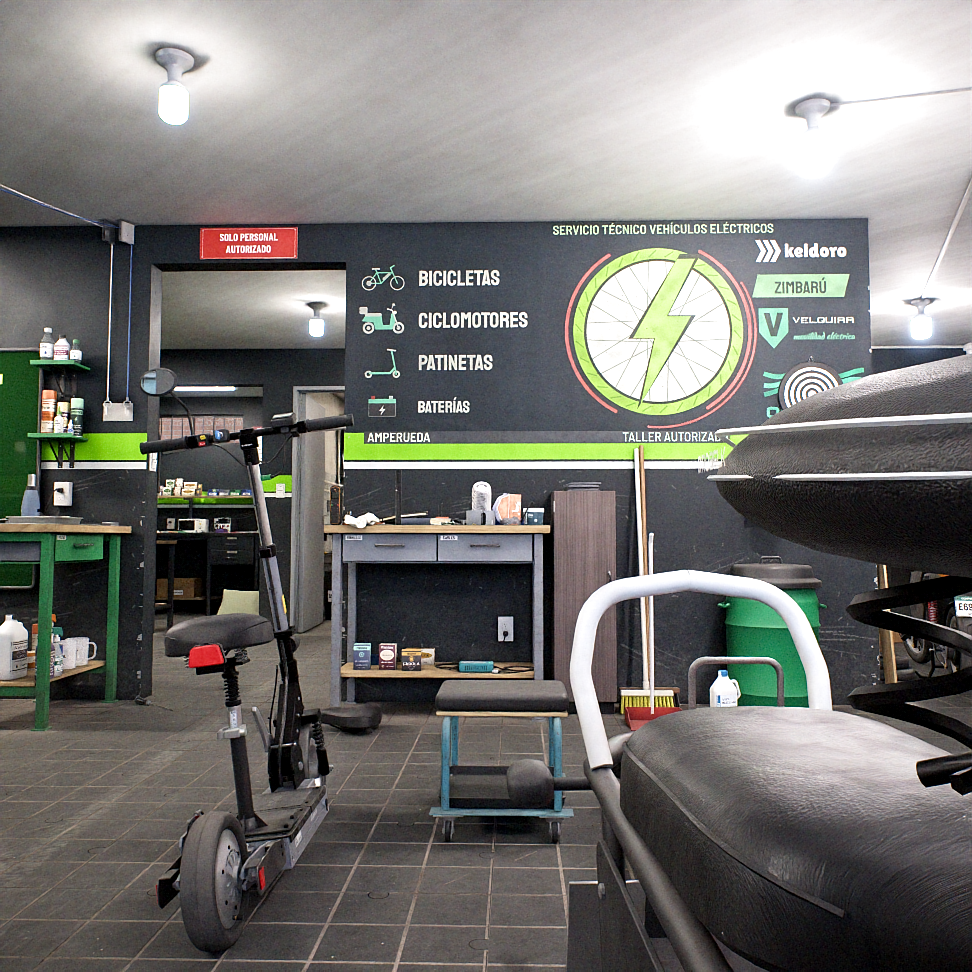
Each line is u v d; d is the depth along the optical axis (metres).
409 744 3.488
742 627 4.024
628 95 3.250
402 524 4.088
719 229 4.507
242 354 7.594
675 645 4.382
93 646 4.470
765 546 4.399
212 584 10.018
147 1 2.685
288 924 1.857
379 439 4.492
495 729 3.765
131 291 4.581
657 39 2.886
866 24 2.800
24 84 3.177
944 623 4.823
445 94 3.244
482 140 3.618
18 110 3.370
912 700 0.224
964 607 4.274
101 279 4.590
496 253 4.535
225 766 3.146
